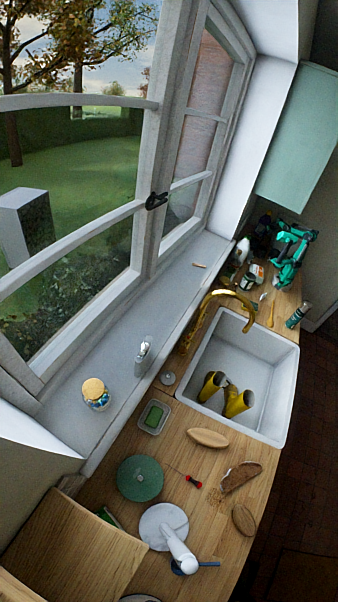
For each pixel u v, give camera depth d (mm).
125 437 688
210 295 790
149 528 491
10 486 171
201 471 651
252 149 906
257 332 1174
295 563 899
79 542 242
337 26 422
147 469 578
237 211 1161
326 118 677
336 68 828
